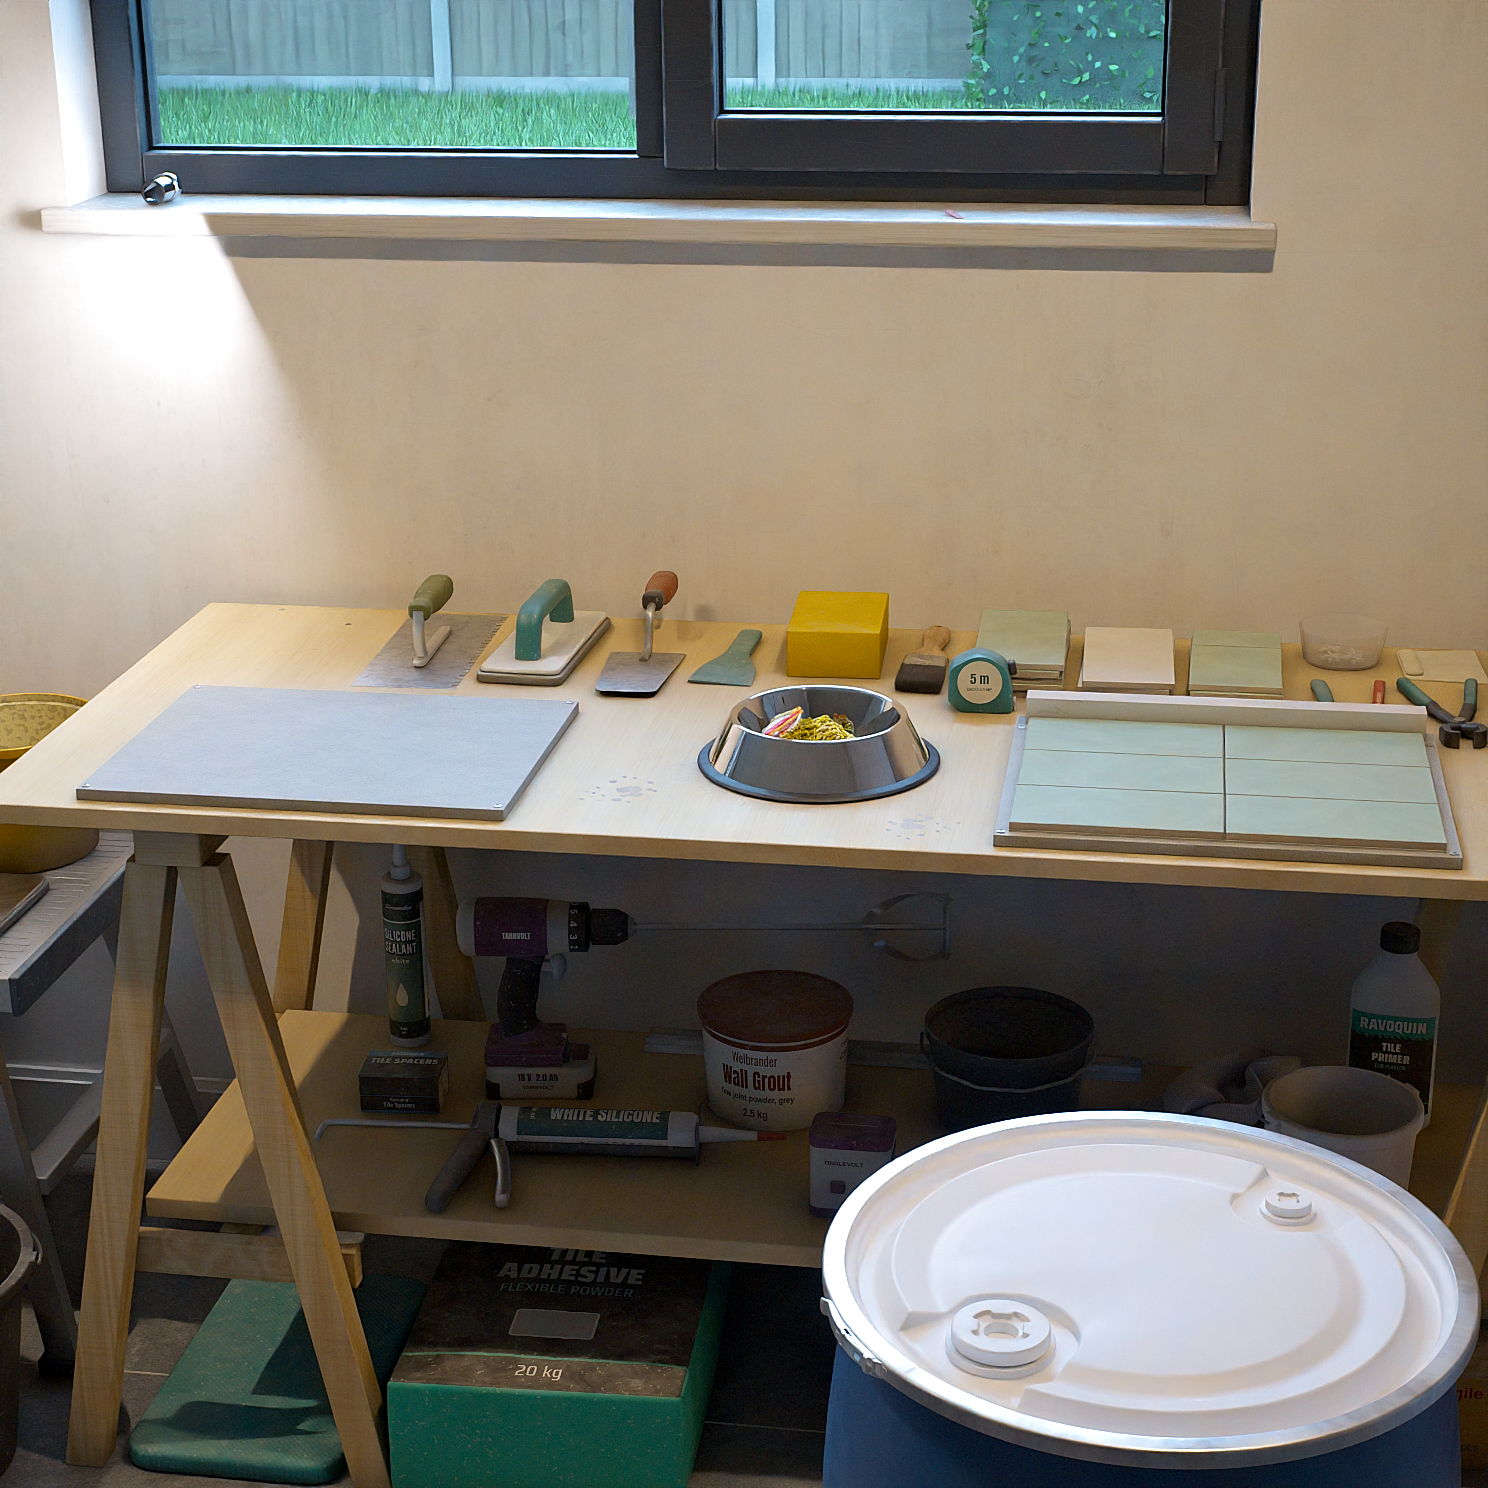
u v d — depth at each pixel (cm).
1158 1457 165.8
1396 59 286.8
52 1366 308.4
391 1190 289.4
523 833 254.4
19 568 334.6
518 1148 294.9
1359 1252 189.9
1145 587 311.1
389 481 322.4
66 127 315.9
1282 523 305.8
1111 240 295.8
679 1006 339.8
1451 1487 181.2
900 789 262.3
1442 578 304.9
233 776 265.8
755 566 318.2
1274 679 287.1
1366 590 306.8
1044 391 305.3
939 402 307.8
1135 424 304.8
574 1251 306.7
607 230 305.0
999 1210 195.3
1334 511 304.4
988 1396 174.5
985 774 267.2
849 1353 178.3
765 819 256.2
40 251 320.0
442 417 318.5
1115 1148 203.8
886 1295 185.7
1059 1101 295.7
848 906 331.1
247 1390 301.3
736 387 311.2
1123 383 303.5
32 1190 304.5
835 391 309.4
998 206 308.2
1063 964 328.9
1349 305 296.3
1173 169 303.6
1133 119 303.0
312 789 262.0
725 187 315.1
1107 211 303.5
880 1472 180.2
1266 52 288.8
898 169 308.9
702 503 316.7
